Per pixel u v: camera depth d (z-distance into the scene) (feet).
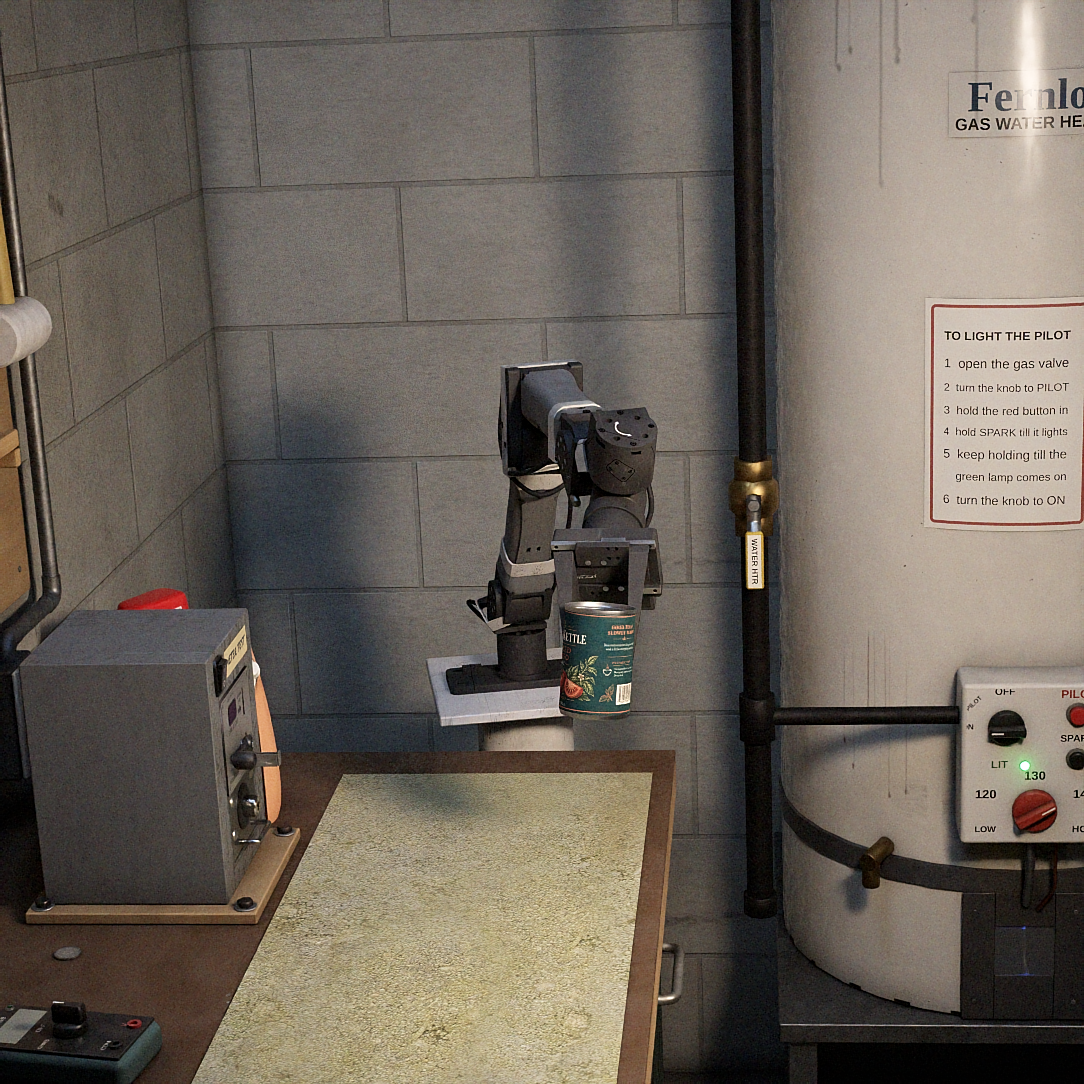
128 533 8.782
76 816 6.393
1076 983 8.477
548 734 8.510
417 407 10.249
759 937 10.843
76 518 8.116
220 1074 5.509
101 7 8.533
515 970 6.004
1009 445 7.914
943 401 7.949
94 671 6.258
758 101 7.539
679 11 9.628
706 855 10.747
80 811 6.387
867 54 7.790
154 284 9.222
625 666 6.385
